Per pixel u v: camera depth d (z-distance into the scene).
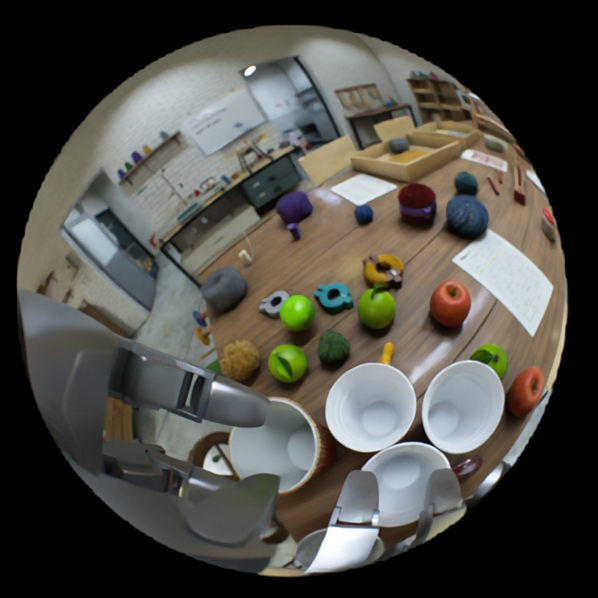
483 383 0.125
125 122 1.197
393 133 0.937
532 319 0.164
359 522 0.060
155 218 2.110
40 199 0.789
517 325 0.182
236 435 0.194
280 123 4.551
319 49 1.352
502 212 0.287
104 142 1.190
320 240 0.519
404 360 0.260
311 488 0.203
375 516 0.062
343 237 0.487
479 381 0.130
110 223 3.661
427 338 0.260
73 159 0.986
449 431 0.171
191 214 1.795
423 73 1.205
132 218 4.291
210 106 1.598
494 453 0.110
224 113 1.727
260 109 1.851
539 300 0.163
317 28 0.817
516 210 0.262
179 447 1.136
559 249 0.122
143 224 4.541
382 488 0.152
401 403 0.184
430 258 0.334
